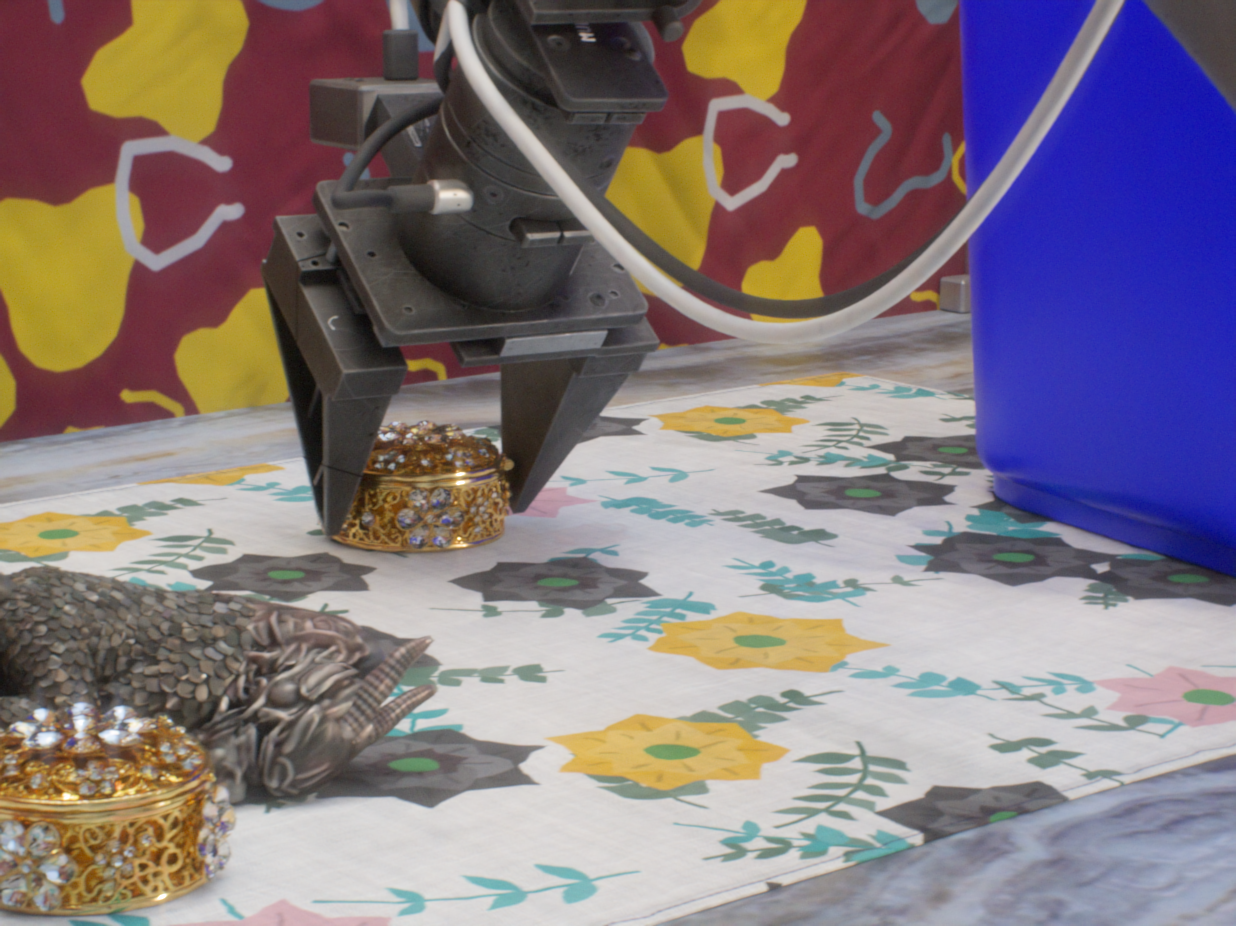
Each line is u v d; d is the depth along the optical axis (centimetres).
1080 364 110.4
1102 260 108.5
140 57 128.4
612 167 100.2
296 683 81.3
